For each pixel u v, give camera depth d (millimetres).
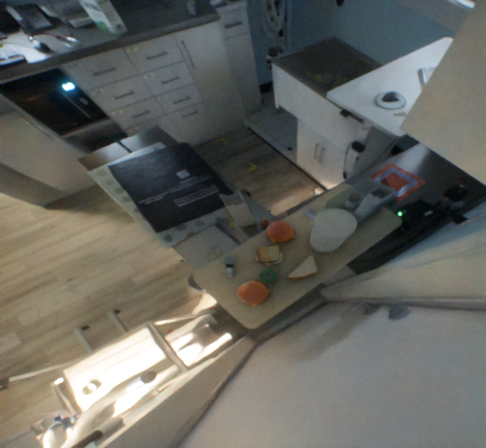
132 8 1262
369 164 1664
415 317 392
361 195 650
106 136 1940
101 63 1261
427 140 292
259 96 2109
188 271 1704
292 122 2275
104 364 767
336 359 416
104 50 1215
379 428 198
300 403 330
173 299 1628
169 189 946
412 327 359
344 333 552
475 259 238
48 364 1458
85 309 1583
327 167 1658
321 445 220
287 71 1226
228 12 1445
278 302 613
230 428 392
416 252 521
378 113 893
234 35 1573
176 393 583
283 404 361
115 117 1534
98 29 1225
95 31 1218
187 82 1579
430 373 229
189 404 586
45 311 1570
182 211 911
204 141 2141
